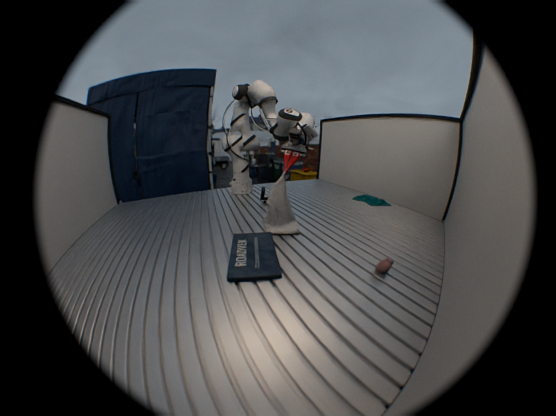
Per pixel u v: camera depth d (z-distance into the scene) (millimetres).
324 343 151
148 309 146
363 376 80
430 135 537
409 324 140
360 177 1080
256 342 153
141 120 1032
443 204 531
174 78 1066
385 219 604
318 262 354
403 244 399
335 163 1290
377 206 781
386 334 140
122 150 994
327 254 396
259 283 282
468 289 74
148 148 1205
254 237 433
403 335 124
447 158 472
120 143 948
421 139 598
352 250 399
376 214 662
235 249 368
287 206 503
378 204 799
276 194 496
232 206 701
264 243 407
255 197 852
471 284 73
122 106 794
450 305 100
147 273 227
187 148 1499
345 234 488
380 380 64
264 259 341
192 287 237
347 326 177
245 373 98
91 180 305
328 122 1260
